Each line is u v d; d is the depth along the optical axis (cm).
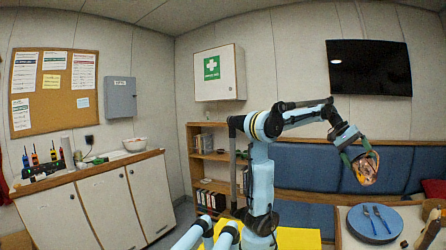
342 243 41.4
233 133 38.7
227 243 16.9
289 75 128.3
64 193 62.5
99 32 103.3
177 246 15.3
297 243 49.4
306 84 122.6
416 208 38.9
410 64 72.4
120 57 127.0
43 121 71.0
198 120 180.7
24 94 54.9
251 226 36.8
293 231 56.6
